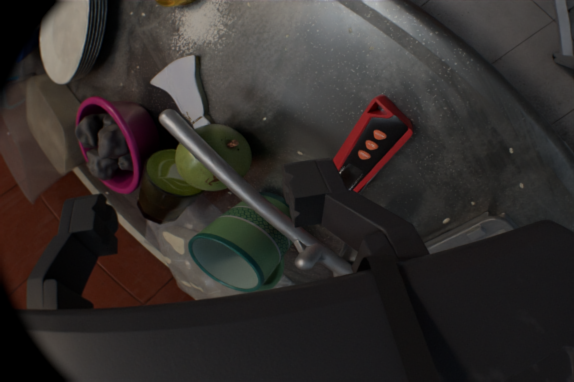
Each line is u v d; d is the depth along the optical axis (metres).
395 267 0.066
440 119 0.270
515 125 0.249
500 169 0.278
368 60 0.259
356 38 0.250
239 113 0.329
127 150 0.326
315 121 0.308
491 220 0.285
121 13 0.291
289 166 0.095
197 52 0.299
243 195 0.274
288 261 0.445
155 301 0.517
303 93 0.295
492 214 0.306
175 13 0.276
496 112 0.249
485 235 0.296
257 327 0.053
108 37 0.319
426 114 0.272
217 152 0.289
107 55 0.338
